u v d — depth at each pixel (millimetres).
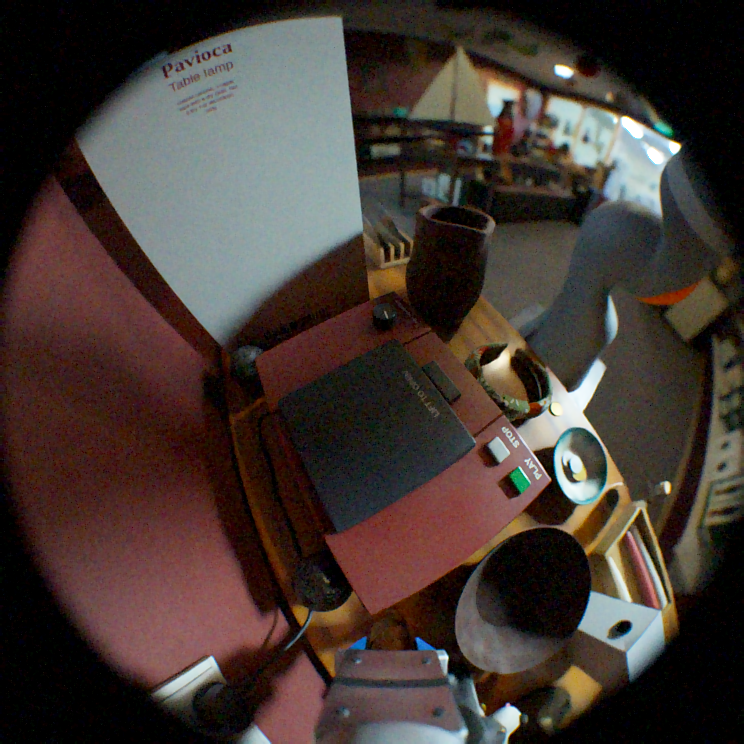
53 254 55
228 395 332
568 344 394
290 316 346
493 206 1832
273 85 91
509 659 115
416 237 271
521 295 1487
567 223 2384
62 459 57
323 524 170
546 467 252
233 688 51
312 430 201
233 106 93
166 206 135
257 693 72
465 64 686
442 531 163
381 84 1680
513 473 176
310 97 114
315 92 111
